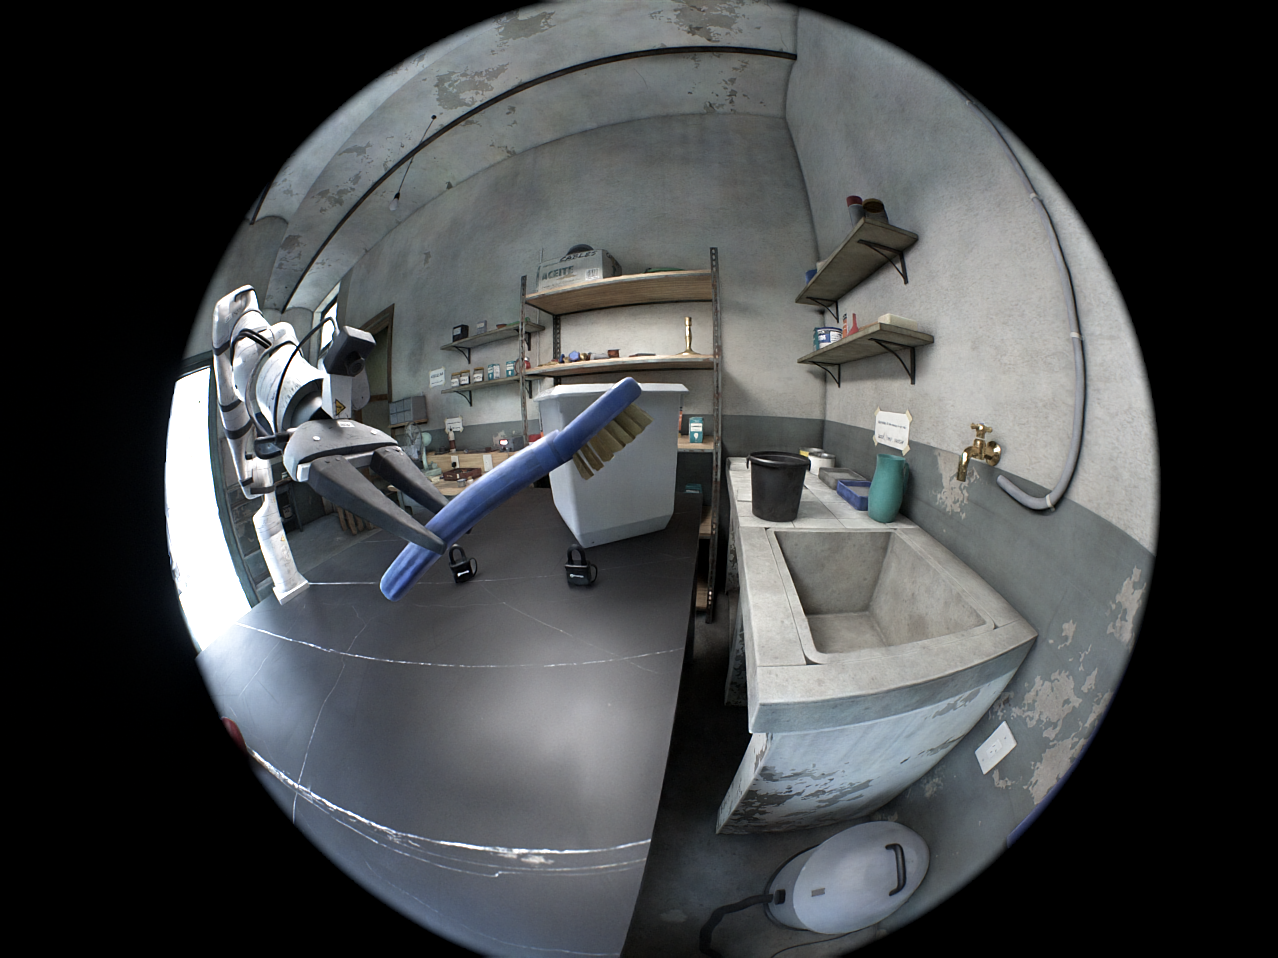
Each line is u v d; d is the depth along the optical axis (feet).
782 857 1.262
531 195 4.613
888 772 1.071
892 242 1.803
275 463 6.213
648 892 1.007
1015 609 0.918
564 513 2.462
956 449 1.758
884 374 2.915
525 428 4.910
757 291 4.755
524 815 0.492
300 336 6.301
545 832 0.449
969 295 1.205
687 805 2.099
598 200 4.555
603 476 2.188
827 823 1.478
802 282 4.535
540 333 5.611
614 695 1.046
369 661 0.898
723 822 1.540
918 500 2.348
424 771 0.514
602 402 0.598
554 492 2.727
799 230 4.185
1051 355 0.572
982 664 0.749
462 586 1.708
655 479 2.424
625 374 5.603
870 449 3.432
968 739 0.860
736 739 2.949
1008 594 1.022
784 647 1.211
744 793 1.242
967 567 1.507
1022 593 0.887
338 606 1.181
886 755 1.000
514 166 4.312
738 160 3.809
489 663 1.131
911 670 0.892
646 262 4.900
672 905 0.839
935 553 1.794
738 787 1.433
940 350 1.794
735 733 3.042
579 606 1.623
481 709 0.876
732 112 3.197
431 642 1.172
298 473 0.304
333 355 0.383
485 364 5.988
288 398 0.326
